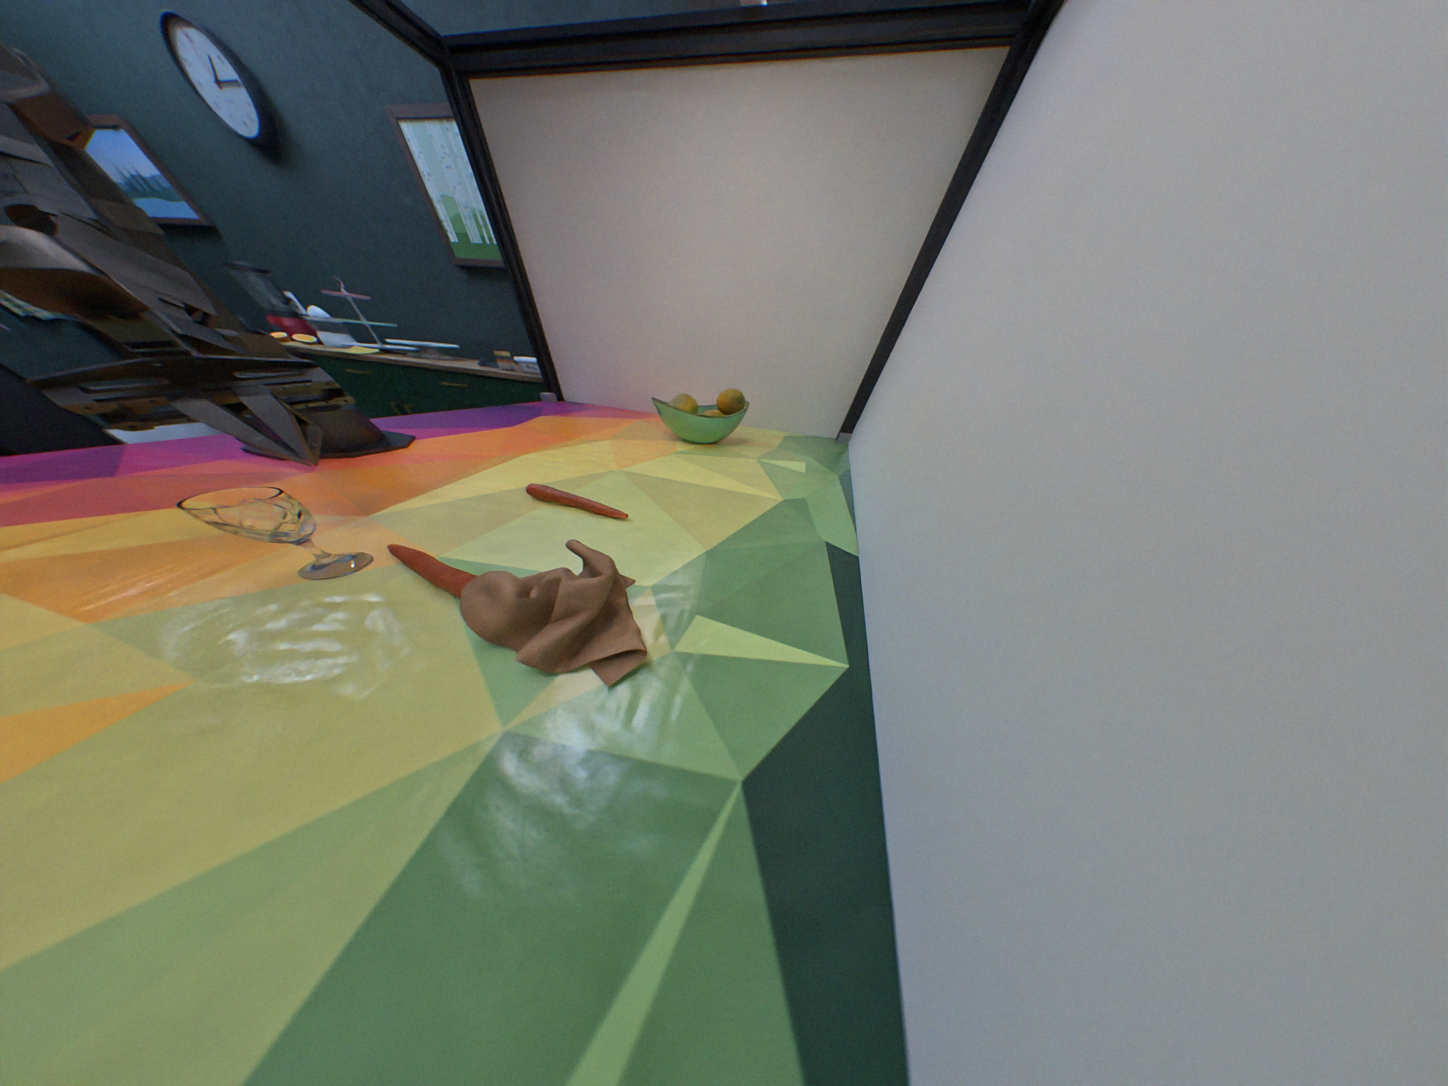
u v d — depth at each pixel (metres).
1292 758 0.056
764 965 0.115
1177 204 0.123
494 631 0.212
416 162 1.100
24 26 1.102
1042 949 0.079
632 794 0.155
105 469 0.396
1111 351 0.127
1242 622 0.067
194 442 0.499
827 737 0.188
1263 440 0.075
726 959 0.115
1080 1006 0.069
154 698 0.173
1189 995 0.057
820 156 0.597
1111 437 0.113
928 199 0.602
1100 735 0.084
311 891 0.120
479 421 0.785
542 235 0.807
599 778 0.160
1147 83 0.171
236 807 0.139
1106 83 0.216
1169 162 0.135
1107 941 0.069
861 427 0.789
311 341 1.490
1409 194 0.067
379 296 1.529
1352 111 0.081
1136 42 0.198
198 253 1.600
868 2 0.461
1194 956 0.058
